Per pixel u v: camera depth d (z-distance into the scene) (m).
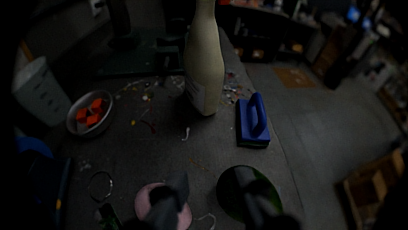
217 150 0.217
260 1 1.627
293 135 1.252
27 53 0.129
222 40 0.538
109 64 0.334
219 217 0.149
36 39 0.158
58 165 0.123
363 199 0.572
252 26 2.079
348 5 1.681
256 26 2.084
